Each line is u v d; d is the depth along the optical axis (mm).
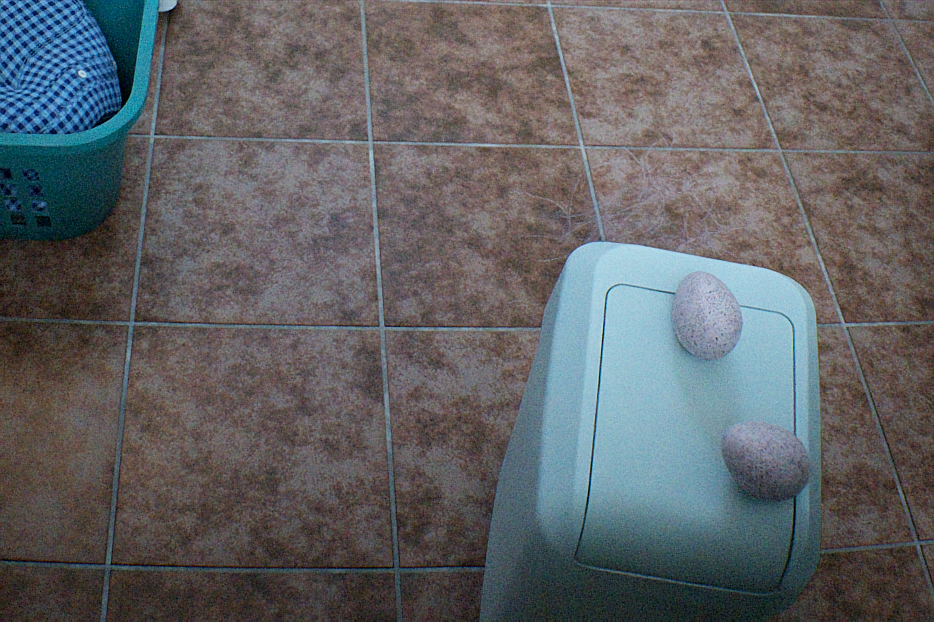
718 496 898
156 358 1446
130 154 1687
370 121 1776
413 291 1552
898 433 1435
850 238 1672
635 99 1852
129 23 1629
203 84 1802
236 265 1561
